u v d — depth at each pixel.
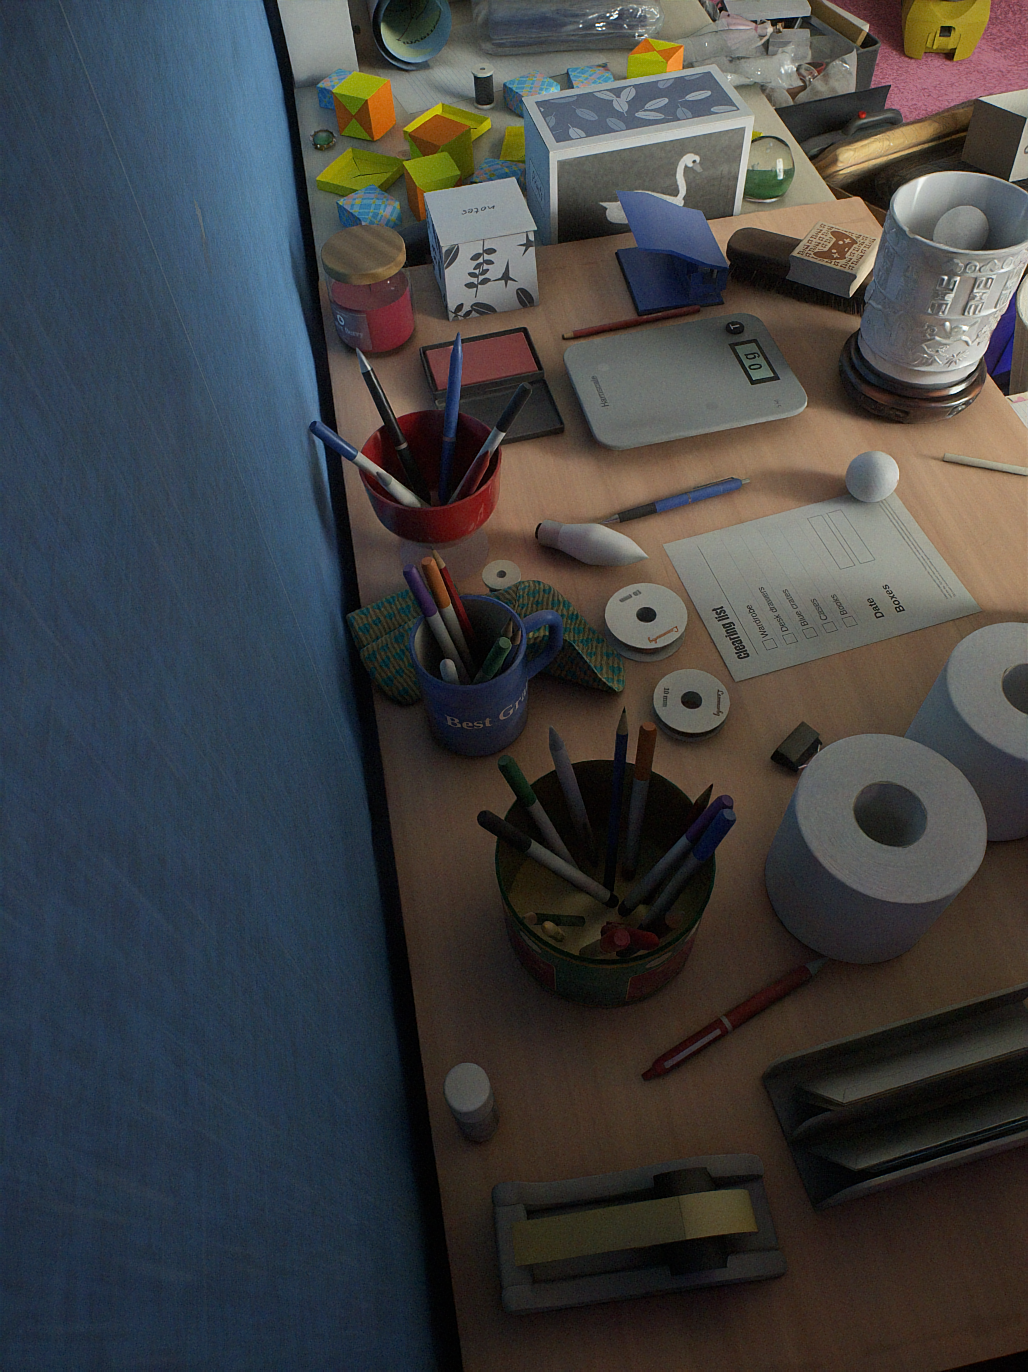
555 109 1.039
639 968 0.550
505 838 0.566
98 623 0.216
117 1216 0.170
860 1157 0.503
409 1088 0.639
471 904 0.654
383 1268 0.420
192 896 0.247
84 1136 0.163
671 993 0.615
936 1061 0.535
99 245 0.274
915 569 0.794
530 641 0.733
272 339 0.659
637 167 1.029
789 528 0.825
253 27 1.022
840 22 2.333
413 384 0.954
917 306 0.800
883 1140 0.526
